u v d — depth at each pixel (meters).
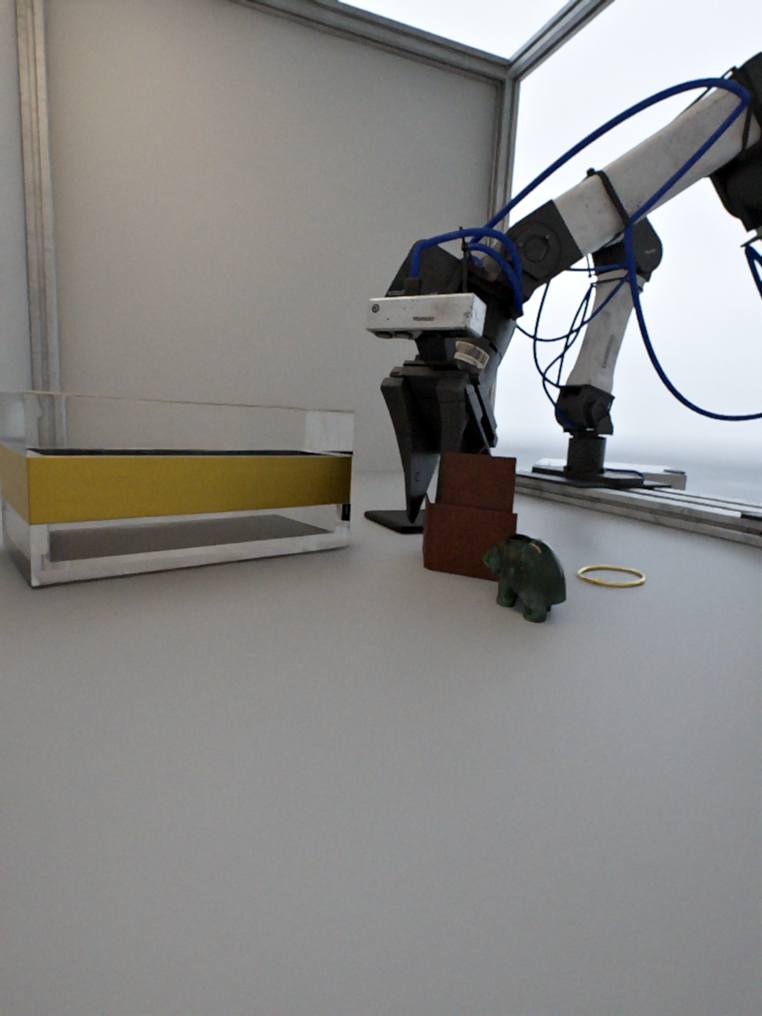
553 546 0.580
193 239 1.135
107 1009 0.115
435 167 1.299
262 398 1.234
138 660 0.271
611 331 0.942
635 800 0.187
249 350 1.208
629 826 0.175
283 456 0.465
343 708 0.236
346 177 1.228
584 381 0.942
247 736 0.212
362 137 1.228
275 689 0.250
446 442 0.460
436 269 0.502
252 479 0.450
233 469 0.439
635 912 0.144
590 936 0.136
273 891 0.144
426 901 0.144
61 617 0.321
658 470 2.001
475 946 0.132
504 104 1.298
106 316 1.099
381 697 0.247
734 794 0.193
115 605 0.344
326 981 0.122
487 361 0.489
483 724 0.229
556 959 0.130
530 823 0.174
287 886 0.146
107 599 0.354
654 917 0.143
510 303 0.530
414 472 0.488
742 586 0.463
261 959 0.127
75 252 1.065
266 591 0.386
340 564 0.467
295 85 1.162
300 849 0.159
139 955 0.126
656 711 0.248
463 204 1.339
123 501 0.391
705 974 0.129
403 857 0.158
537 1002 0.120
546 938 0.135
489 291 0.530
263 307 1.205
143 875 0.147
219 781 0.186
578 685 0.269
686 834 0.173
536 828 0.172
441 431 0.504
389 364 1.331
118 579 0.396
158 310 1.131
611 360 0.950
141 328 1.125
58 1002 0.116
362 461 1.343
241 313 1.191
